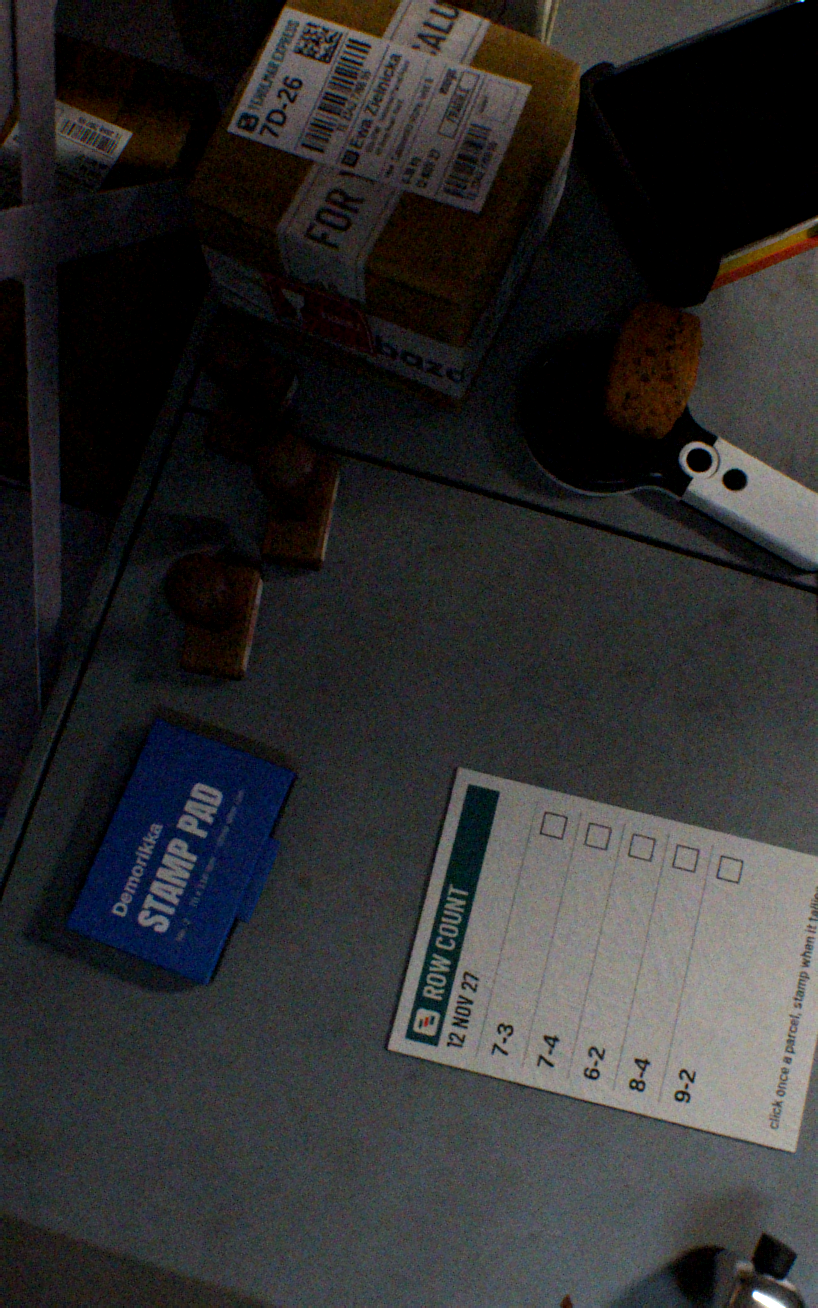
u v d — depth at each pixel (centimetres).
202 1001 46.2
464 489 51.1
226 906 45.2
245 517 50.1
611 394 48.2
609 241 52.7
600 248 52.7
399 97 42.9
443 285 41.5
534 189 44.0
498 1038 45.8
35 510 44.9
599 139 49.8
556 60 43.2
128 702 48.5
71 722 48.3
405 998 46.0
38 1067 45.6
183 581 41.8
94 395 59.5
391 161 42.3
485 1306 44.0
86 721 48.3
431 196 42.0
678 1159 45.1
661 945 46.5
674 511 50.2
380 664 48.8
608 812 47.5
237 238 43.6
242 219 42.1
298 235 41.7
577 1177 45.0
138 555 49.7
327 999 46.2
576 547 49.9
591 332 51.8
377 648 49.0
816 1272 44.3
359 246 41.6
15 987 46.2
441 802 47.7
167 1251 44.3
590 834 47.3
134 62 60.2
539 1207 44.7
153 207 46.4
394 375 49.9
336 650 48.9
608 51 54.7
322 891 47.0
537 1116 45.4
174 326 66.3
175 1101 45.4
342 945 46.6
